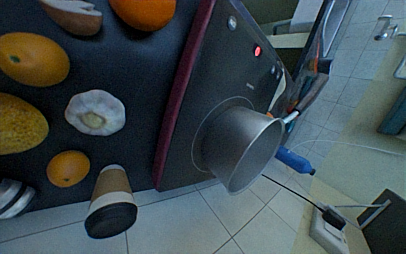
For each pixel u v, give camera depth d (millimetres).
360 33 616
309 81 645
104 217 116
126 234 176
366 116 596
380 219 321
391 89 522
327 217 312
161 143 204
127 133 196
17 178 124
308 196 495
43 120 114
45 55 81
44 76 86
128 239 170
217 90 194
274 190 451
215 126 209
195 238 209
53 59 87
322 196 532
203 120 204
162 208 247
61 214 161
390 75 525
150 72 178
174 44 180
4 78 91
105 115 111
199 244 201
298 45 553
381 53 548
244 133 169
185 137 197
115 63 146
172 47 180
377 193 529
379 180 530
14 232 121
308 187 562
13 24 82
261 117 186
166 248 178
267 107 326
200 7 151
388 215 304
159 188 214
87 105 100
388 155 515
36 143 112
